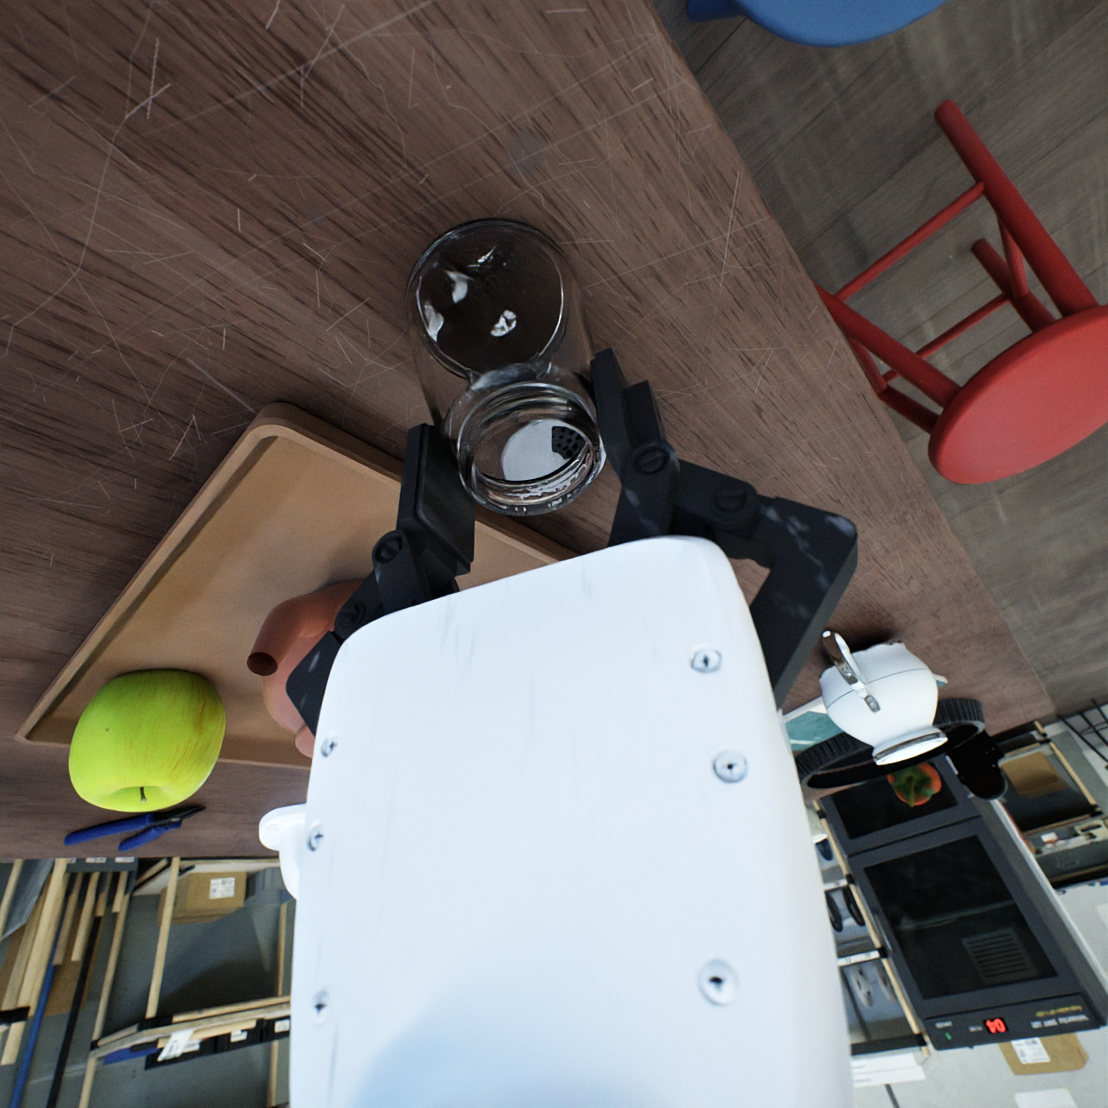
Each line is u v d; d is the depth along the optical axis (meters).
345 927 0.103
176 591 0.297
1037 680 0.805
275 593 0.315
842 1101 0.079
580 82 0.167
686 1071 0.075
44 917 1.692
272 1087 2.586
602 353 0.166
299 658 0.275
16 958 2.215
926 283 1.154
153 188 0.167
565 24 0.157
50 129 0.152
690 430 0.287
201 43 0.145
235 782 0.517
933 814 2.547
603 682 0.106
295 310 0.202
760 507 0.133
